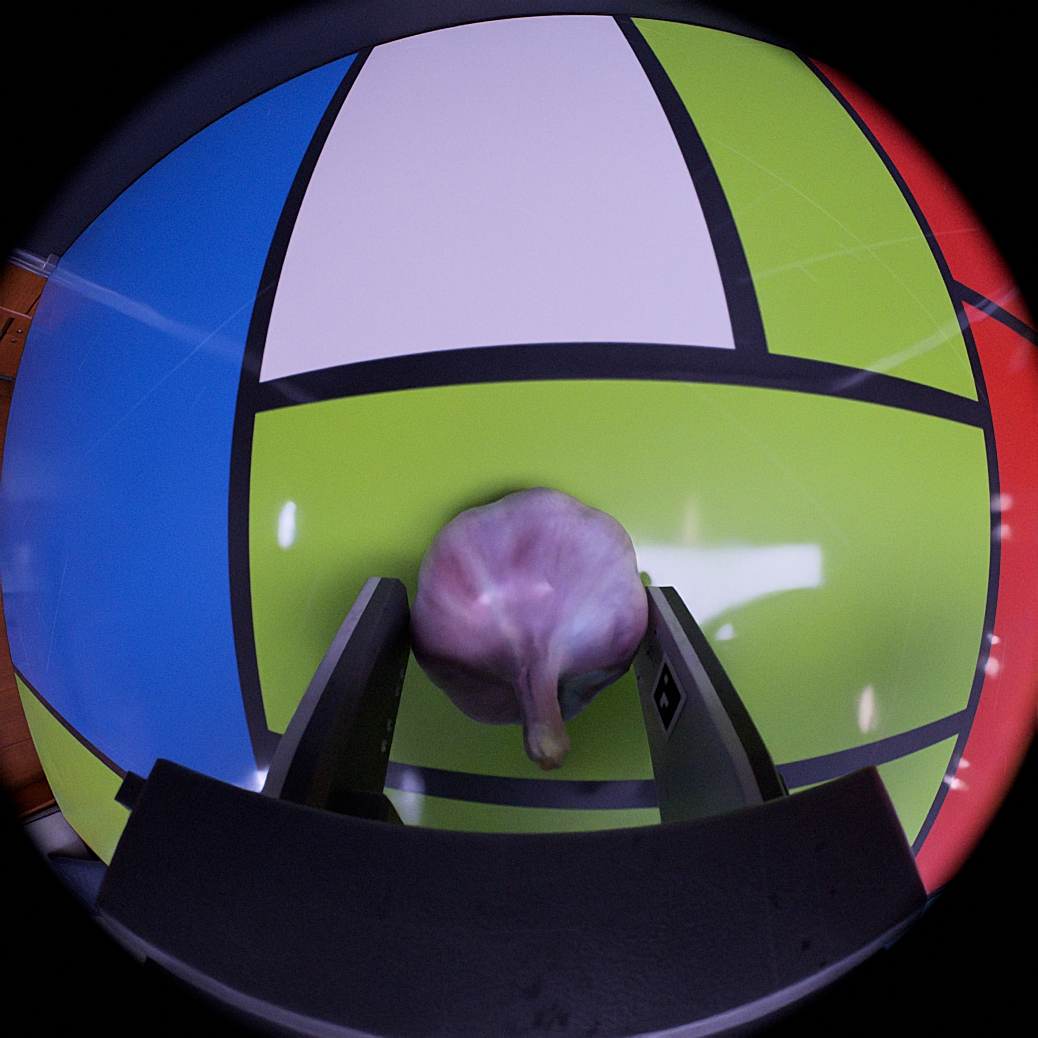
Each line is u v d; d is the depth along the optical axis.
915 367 0.090
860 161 0.086
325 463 0.123
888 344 0.092
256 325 0.130
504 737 0.114
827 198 0.093
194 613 0.134
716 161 0.101
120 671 0.148
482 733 0.115
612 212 0.108
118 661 0.148
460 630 0.074
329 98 0.131
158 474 0.139
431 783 0.118
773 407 0.102
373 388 0.121
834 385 0.097
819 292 0.097
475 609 0.073
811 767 0.097
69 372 0.165
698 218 0.104
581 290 0.110
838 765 0.095
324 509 0.123
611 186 0.108
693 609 0.106
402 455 0.119
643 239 0.107
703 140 0.101
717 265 0.103
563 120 0.110
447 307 0.117
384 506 0.120
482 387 0.115
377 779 0.064
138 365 0.145
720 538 0.105
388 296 0.120
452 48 0.119
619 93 0.106
